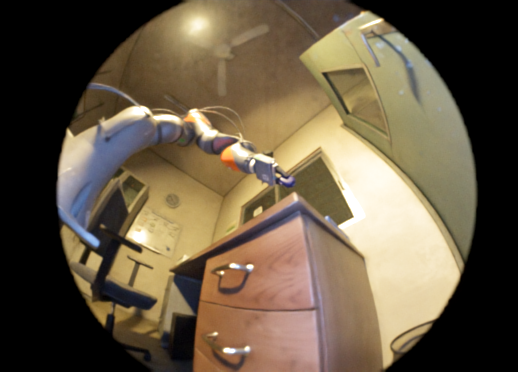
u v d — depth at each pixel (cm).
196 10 57.8
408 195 52.4
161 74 121.7
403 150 47.8
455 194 19.2
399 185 59.2
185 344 47.6
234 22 84.3
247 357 12.5
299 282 16.5
